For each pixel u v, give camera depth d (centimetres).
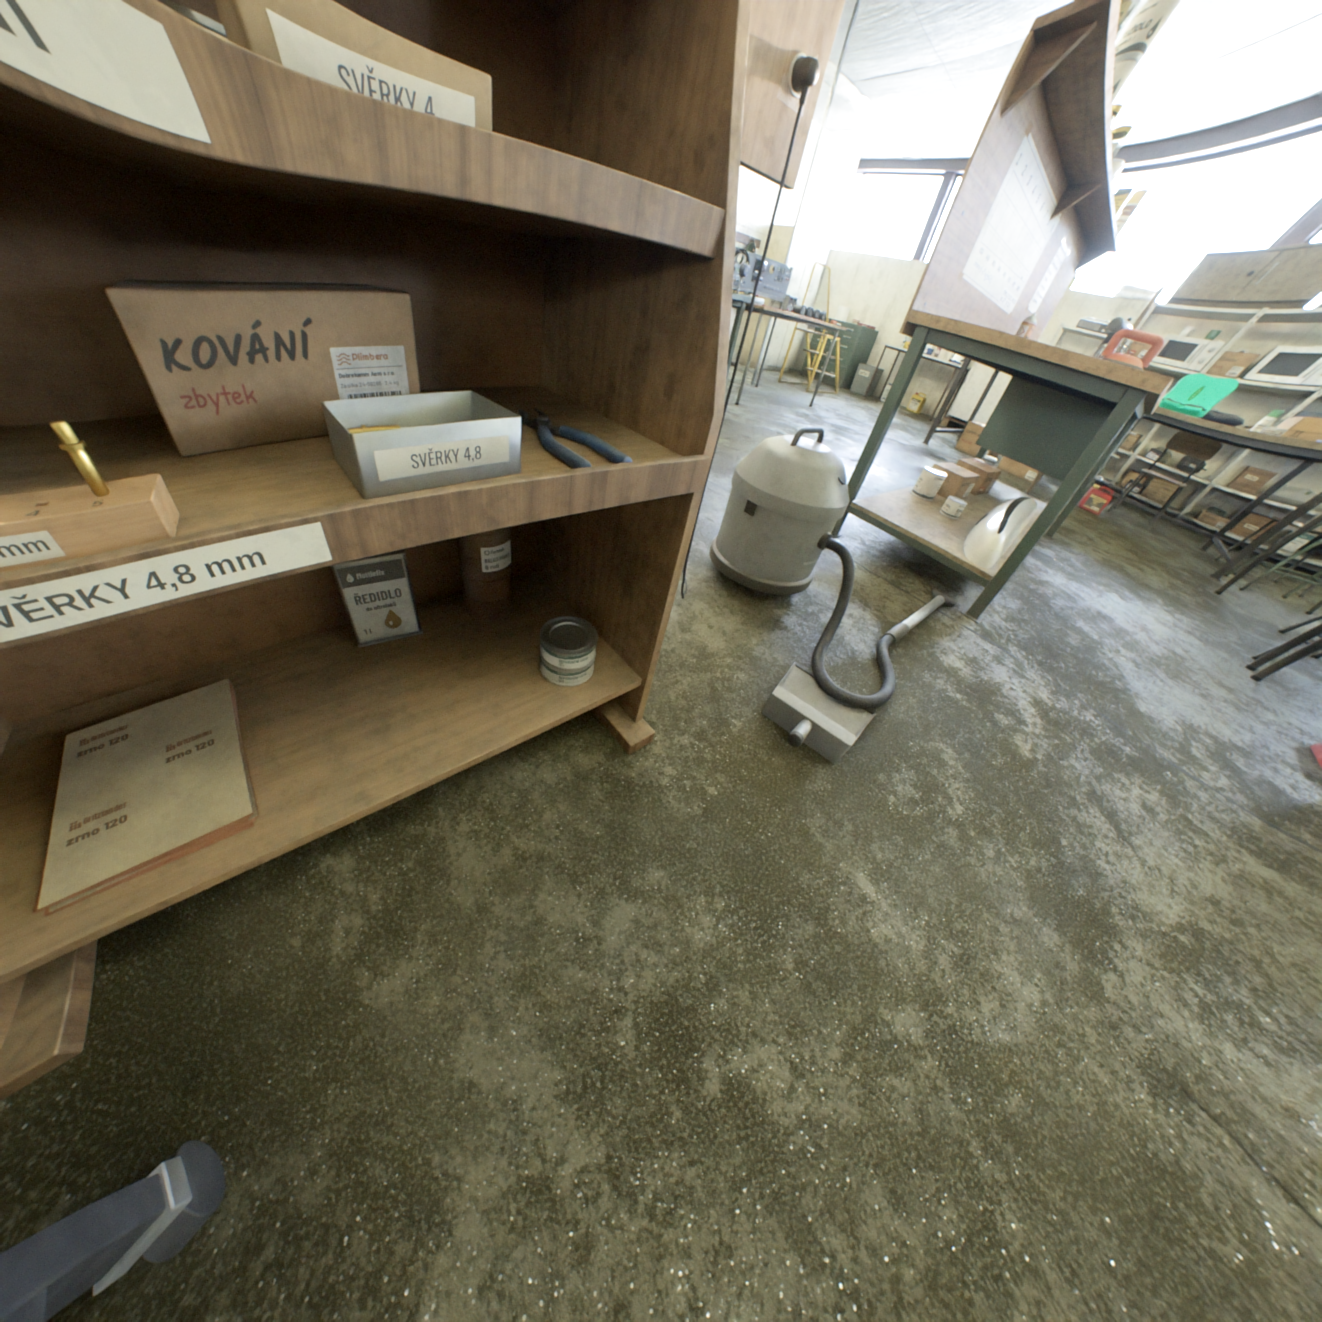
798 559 122.1
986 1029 55.1
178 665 62.9
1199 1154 47.2
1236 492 361.2
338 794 54.5
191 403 34.1
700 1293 35.2
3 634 20.5
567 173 28.8
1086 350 442.0
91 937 37.8
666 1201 39.7
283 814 51.1
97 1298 31.8
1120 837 84.0
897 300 583.1
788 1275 36.5
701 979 57.7
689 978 57.6
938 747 98.0
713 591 134.0
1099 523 313.3
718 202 37.9
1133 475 430.4
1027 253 151.6
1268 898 76.5
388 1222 35.7
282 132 19.5
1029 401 204.0
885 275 581.5
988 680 121.3
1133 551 271.4
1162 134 352.4
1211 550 342.1
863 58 336.1
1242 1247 43.0
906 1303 36.3
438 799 72.2
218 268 40.6
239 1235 33.9
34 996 40.7
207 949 49.7
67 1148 36.1
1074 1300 38.2
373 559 65.7
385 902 58.9
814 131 477.8
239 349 34.2
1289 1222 45.2
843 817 80.7
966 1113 47.5
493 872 64.8
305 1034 45.7
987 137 98.2
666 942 60.9
